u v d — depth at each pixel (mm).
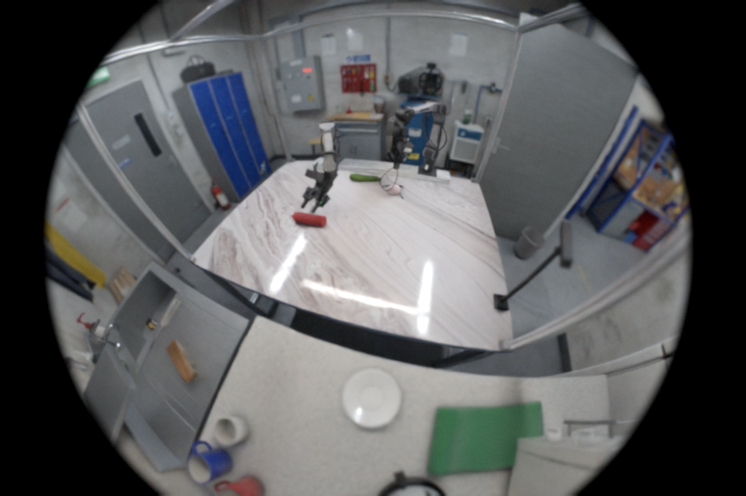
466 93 1896
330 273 705
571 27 637
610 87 485
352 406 376
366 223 883
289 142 3188
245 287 670
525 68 764
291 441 316
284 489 227
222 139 1869
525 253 1621
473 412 340
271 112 2748
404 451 305
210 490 175
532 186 1376
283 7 1348
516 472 201
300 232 855
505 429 291
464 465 251
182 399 333
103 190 853
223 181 2217
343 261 741
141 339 548
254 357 457
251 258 757
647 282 123
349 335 1315
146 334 598
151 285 673
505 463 231
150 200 1422
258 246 803
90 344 279
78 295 420
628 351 461
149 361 381
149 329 620
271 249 790
